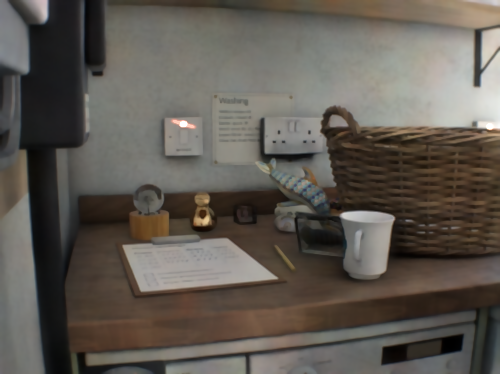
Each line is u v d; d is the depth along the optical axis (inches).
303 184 43.57
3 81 11.32
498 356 33.01
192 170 49.69
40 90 14.14
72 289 29.14
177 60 47.69
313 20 50.42
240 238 41.81
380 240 30.61
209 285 29.90
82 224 46.42
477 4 45.14
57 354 16.96
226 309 26.63
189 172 49.64
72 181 46.93
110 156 47.49
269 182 51.86
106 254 36.65
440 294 29.57
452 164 33.46
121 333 25.03
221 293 29.02
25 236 22.44
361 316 28.38
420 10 46.66
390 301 28.72
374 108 53.56
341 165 38.10
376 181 35.67
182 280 30.72
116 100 46.84
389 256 36.56
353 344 30.48
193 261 34.70
